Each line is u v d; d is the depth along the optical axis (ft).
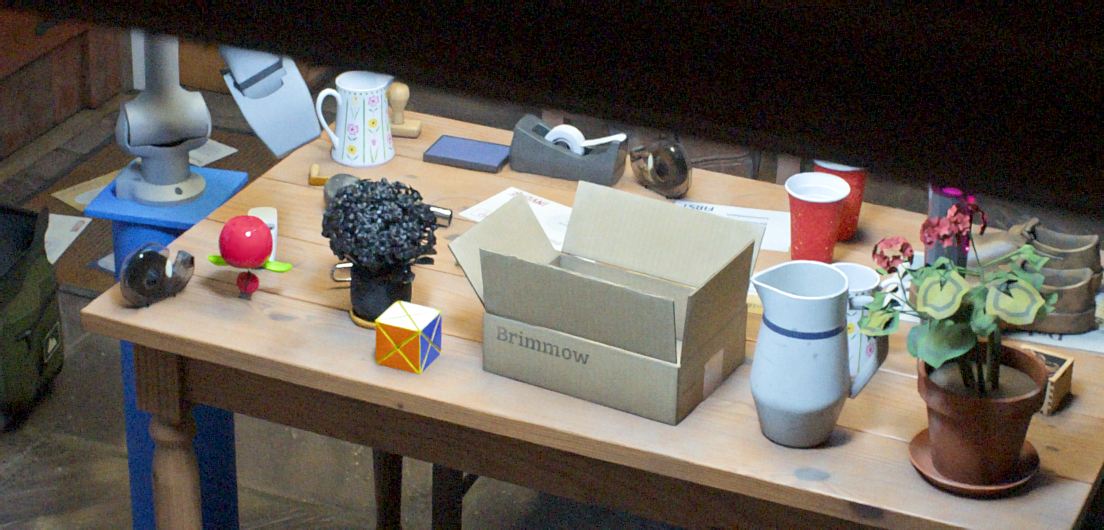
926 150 1.387
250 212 10.390
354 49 1.522
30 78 16.947
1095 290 9.955
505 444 9.364
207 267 10.107
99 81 17.629
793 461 8.831
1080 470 8.803
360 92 10.883
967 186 1.435
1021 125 1.352
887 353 8.843
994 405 8.433
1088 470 8.804
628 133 11.942
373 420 9.583
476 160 11.016
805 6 1.368
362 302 9.622
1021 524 8.476
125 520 12.887
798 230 10.092
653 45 1.430
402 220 9.464
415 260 9.609
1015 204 1.428
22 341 13.405
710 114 1.437
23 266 13.246
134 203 10.883
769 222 10.581
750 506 9.014
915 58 1.371
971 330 8.298
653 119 1.461
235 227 9.651
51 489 13.148
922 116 1.373
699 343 9.030
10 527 12.797
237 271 10.080
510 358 9.287
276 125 9.686
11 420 13.791
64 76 17.334
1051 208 1.418
